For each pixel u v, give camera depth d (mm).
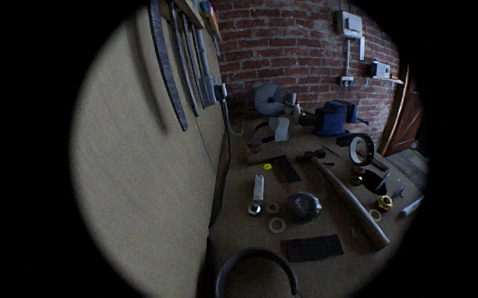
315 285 126
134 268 58
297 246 182
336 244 168
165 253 99
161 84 145
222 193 303
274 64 846
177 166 168
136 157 96
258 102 626
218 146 463
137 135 100
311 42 760
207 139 337
